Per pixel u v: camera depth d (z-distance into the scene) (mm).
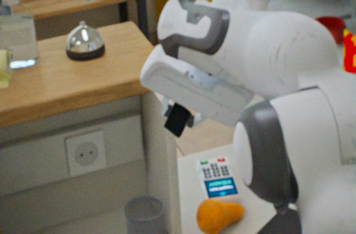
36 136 1720
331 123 945
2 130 1701
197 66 1337
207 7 1198
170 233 1756
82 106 1616
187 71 1484
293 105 957
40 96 1594
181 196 1892
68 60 1723
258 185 953
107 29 1847
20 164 1715
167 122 1581
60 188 1803
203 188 1871
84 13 4320
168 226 1761
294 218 1776
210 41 1152
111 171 1832
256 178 949
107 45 1774
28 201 1787
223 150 2048
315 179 940
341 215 906
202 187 1880
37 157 1723
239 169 976
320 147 939
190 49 1253
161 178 1739
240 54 1108
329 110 951
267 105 961
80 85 1623
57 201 1812
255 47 1055
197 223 1753
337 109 953
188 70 1485
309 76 997
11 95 1605
